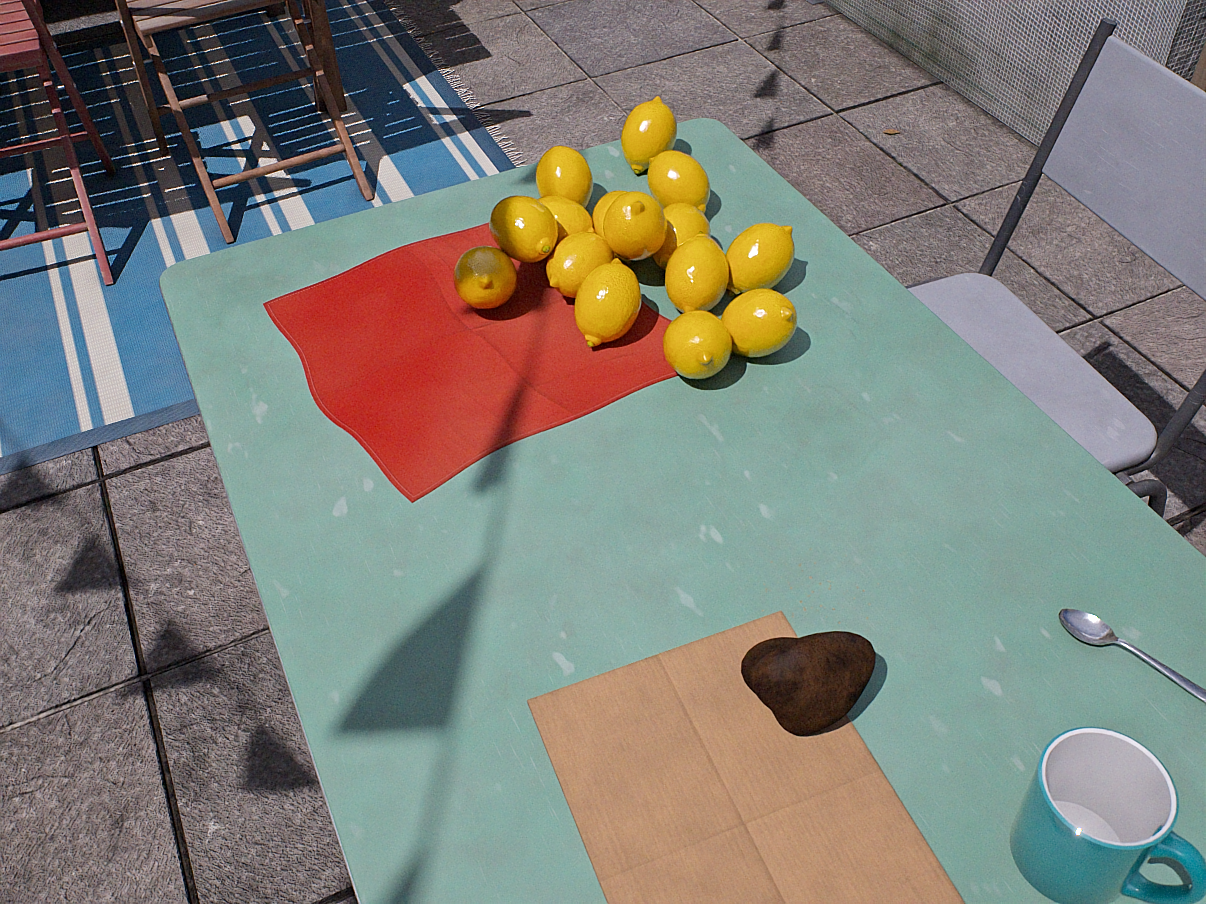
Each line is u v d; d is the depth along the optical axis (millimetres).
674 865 740
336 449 1030
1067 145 1480
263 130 2892
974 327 1545
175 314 1179
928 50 2908
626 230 1105
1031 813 695
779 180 1319
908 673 842
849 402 1050
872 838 748
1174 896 678
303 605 906
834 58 3068
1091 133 1444
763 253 1124
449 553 939
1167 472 1961
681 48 3140
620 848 750
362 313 1169
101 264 2440
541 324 1146
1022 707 819
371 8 3382
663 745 802
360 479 1002
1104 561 909
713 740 804
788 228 1141
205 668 1743
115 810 1582
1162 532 928
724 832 755
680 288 1113
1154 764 685
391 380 1093
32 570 1895
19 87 3100
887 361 1089
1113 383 2124
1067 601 883
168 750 1645
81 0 3504
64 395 2197
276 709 1687
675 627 879
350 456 1023
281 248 1257
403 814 777
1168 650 848
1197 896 660
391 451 1023
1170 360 2165
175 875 1512
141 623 1809
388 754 809
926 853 740
